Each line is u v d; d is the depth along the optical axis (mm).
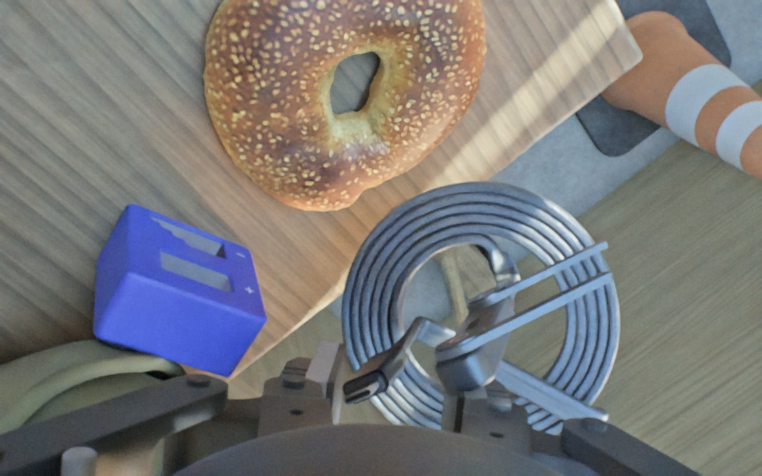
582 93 338
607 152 1444
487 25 311
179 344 287
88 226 311
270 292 347
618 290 1364
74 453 127
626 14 1317
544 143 1427
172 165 307
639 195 1471
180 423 152
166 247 296
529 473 77
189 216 319
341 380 208
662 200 1432
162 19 279
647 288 1332
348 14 264
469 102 301
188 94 295
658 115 1247
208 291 287
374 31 271
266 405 143
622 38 329
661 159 1496
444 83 288
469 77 291
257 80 270
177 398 156
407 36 276
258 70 268
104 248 311
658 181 1466
